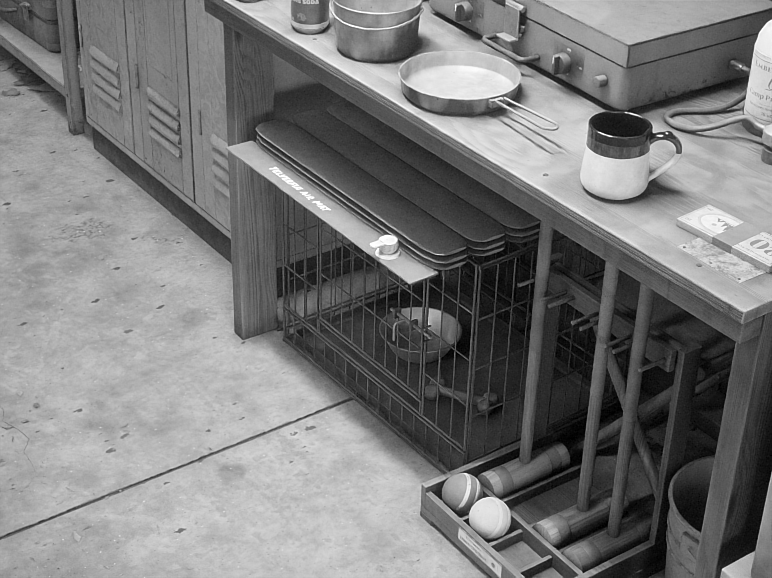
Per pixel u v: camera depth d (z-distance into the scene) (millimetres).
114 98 3646
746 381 1890
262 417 2900
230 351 3095
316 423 2888
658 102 2300
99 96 3703
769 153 2114
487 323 3196
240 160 2909
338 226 2559
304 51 2458
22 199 3645
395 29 2372
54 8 4041
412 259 2468
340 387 2987
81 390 2963
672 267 1865
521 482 2655
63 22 3789
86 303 3242
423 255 2450
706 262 1877
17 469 2742
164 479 2729
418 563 2551
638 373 2319
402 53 2407
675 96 2321
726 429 1949
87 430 2850
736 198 2030
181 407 2922
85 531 2600
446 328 3125
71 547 2564
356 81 2350
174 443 2822
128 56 3508
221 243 3414
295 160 2734
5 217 3565
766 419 1947
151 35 3363
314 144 2758
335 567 2537
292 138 2777
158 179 3576
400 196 2593
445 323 3128
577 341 3002
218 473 2748
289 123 2838
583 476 2517
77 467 2753
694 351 2302
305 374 3030
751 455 1967
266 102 2882
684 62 2260
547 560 2495
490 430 2867
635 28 2225
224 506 2667
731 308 1796
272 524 2628
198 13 3138
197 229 3502
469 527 2541
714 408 2899
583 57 2268
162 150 3501
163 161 3515
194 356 3076
